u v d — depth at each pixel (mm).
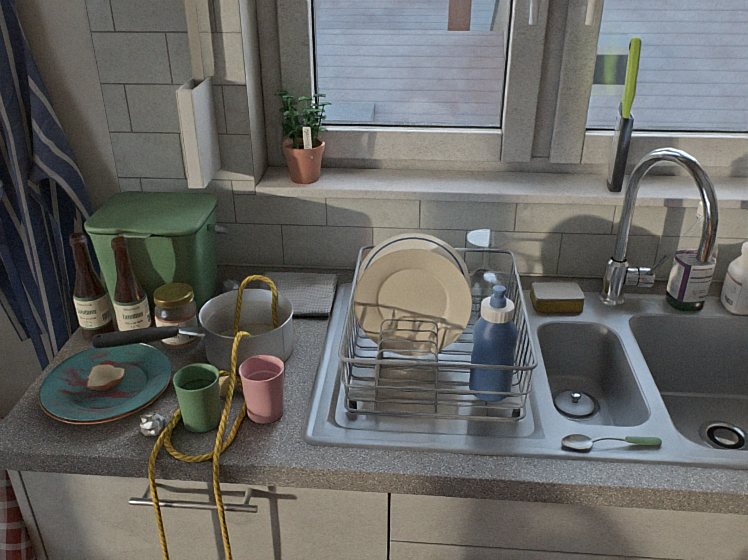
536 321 1364
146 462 1047
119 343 1155
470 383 1131
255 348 1196
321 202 1495
